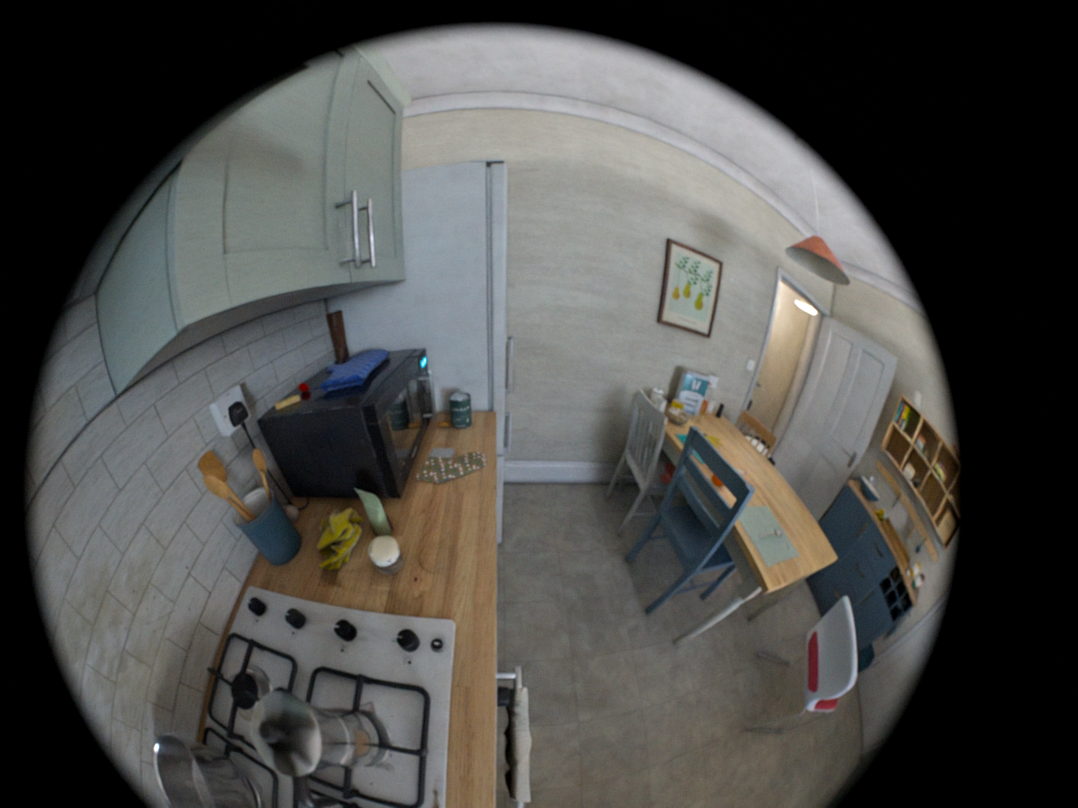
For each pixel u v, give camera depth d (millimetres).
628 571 1490
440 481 708
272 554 472
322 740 146
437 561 536
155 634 167
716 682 886
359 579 496
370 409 484
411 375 689
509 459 1985
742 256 767
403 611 452
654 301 1157
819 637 479
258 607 390
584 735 840
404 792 210
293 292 260
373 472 592
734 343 1214
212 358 326
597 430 1796
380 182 344
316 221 231
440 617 447
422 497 674
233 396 394
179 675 186
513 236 991
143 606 159
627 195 728
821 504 1172
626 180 656
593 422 1755
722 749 582
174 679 169
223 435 398
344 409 481
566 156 607
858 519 662
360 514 629
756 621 1078
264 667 320
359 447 544
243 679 266
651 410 1226
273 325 495
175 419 262
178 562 270
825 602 869
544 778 699
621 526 1651
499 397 1005
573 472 2028
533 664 1127
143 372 135
